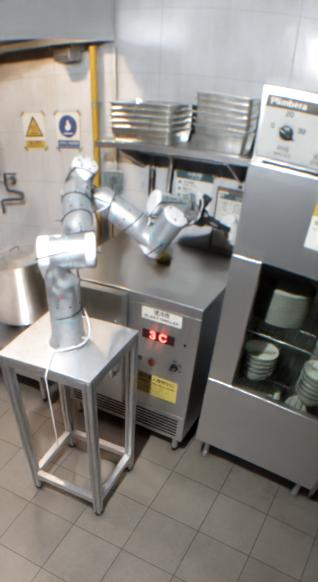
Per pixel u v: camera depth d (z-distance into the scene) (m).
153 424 2.239
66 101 1.459
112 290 1.615
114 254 1.816
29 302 2.184
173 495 2.204
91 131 1.560
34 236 2.279
